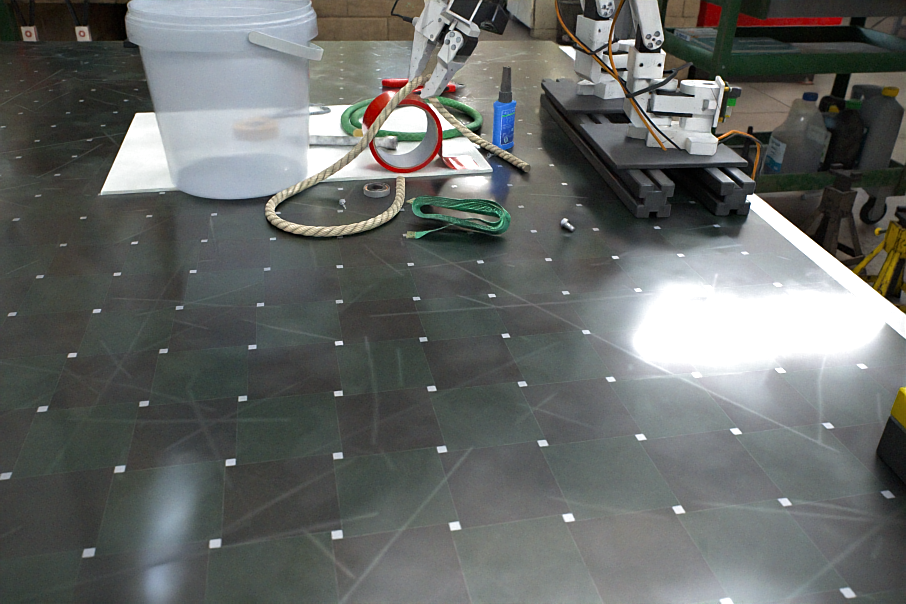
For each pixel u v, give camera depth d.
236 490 0.473
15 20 2.330
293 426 0.528
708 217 0.866
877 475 0.498
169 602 0.400
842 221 2.796
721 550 0.439
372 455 0.504
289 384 0.570
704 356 0.616
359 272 0.730
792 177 2.558
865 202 2.965
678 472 0.496
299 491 0.473
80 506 0.458
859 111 2.643
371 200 0.888
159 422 0.529
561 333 0.642
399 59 1.540
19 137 1.059
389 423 0.533
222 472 0.487
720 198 0.869
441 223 0.835
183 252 0.759
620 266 0.753
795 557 0.436
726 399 0.566
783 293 0.712
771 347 0.630
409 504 0.466
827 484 0.489
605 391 0.571
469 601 0.405
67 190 0.894
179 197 0.883
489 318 0.660
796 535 0.451
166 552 0.429
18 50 1.536
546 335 0.638
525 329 0.646
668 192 0.846
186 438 0.514
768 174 2.542
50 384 0.564
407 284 0.711
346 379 0.578
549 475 0.491
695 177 0.931
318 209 0.861
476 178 0.958
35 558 0.424
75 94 1.259
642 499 0.474
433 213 0.858
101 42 1.620
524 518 0.458
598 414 0.547
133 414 0.536
